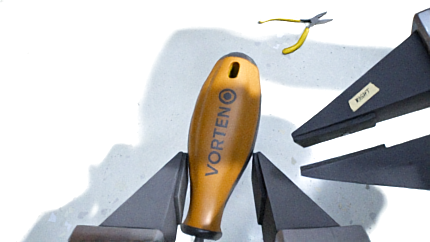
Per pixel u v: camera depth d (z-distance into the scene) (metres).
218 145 0.120
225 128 0.121
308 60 0.382
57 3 0.480
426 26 0.080
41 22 0.459
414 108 0.096
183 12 0.439
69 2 0.477
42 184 0.323
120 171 0.326
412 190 0.292
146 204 0.095
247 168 0.319
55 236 0.294
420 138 0.079
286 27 0.412
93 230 0.076
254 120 0.129
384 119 0.104
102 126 0.355
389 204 0.288
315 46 0.393
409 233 0.271
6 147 0.350
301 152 0.323
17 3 0.494
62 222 0.301
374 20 0.412
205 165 0.119
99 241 0.073
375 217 0.283
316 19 0.408
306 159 0.319
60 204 0.311
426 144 0.077
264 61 0.385
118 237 0.075
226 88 0.128
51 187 0.321
